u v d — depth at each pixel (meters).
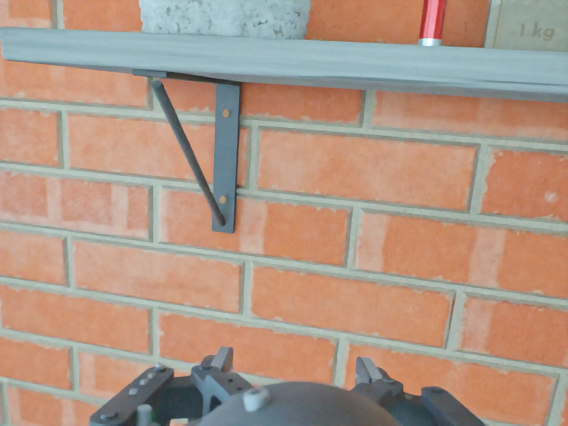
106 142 0.486
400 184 0.433
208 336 0.515
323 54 0.248
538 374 0.448
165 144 0.472
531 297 0.435
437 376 0.469
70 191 0.509
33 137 0.503
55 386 0.578
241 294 0.496
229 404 0.120
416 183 0.429
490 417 0.467
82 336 0.552
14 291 0.557
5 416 0.612
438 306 0.452
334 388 0.122
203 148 0.465
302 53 0.250
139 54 0.269
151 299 0.520
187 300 0.510
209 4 0.273
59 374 0.572
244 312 0.502
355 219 0.453
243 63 0.258
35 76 0.485
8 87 0.495
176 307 0.518
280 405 0.109
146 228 0.500
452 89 0.267
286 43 0.251
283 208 0.462
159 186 0.487
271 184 0.459
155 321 0.529
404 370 0.475
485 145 0.413
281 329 0.496
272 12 0.284
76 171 0.505
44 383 0.580
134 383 0.182
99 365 0.556
